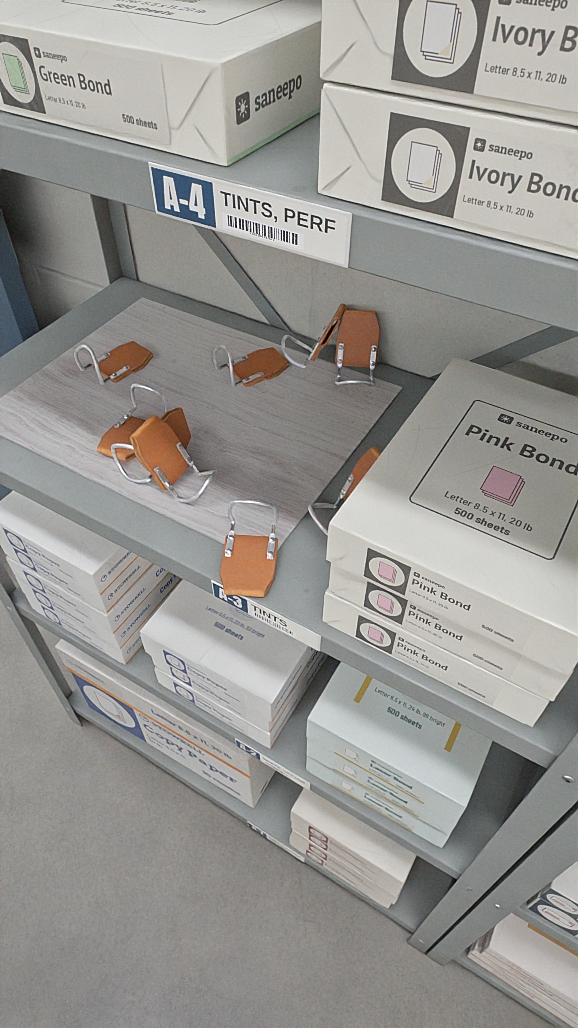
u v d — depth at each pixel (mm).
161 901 1317
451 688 611
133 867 1358
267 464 808
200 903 1314
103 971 1240
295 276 947
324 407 881
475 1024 1185
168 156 385
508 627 503
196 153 376
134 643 1089
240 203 366
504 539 531
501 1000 1209
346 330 893
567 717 592
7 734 1549
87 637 1098
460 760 806
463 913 968
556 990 1014
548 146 275
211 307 1054
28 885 1337
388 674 631
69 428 854
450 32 269
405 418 870
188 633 948
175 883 1338
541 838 696
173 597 990
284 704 971
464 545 527
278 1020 1190
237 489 780
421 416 633
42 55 388
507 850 738
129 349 951
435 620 558
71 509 769
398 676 623
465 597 507
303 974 1236
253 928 1286
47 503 795
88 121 402
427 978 1231
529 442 607
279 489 779
